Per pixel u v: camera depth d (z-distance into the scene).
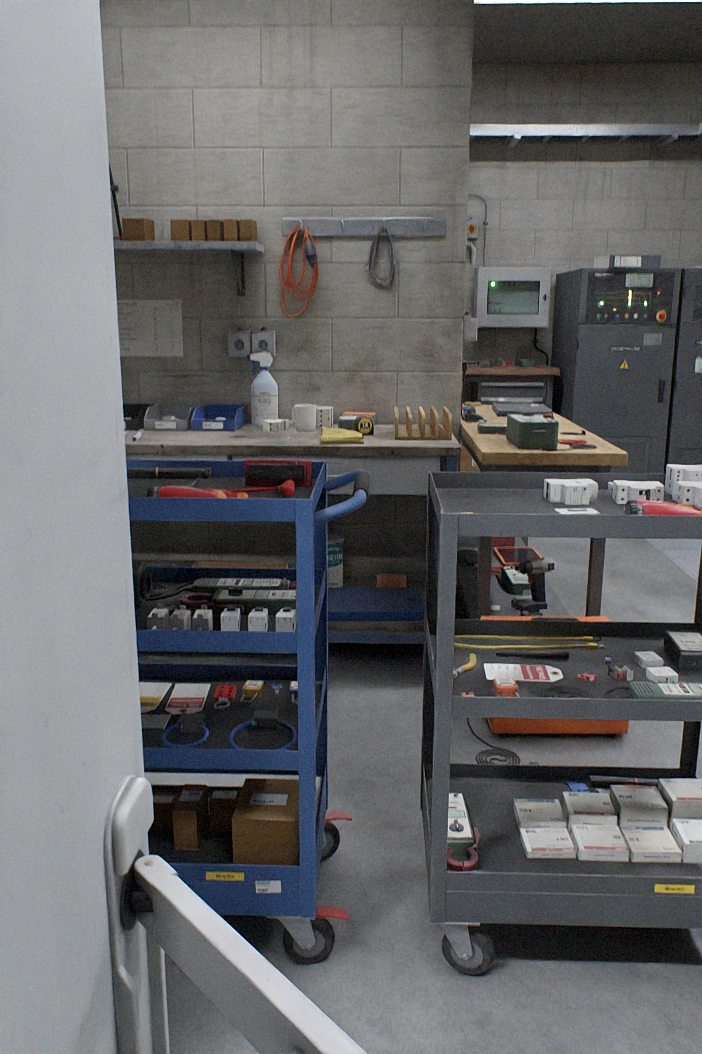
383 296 3.258
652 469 5.528
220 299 3.280
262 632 1.467
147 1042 0.370
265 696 1.813
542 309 5.953
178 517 1.425
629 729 2.608
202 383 3.356
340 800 2.219
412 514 3.449
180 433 3.080
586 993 1.588
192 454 2.838
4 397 0.233
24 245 0.244
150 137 3.155
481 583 2.809
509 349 6.213
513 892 1.563
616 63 5.758
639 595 3.871
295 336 3.303
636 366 5.382
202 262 3.251
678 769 1.920
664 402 5.428
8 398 0.236
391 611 3.027
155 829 1.739
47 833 0.267
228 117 3.130
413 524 3.459
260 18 3.051
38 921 0.262
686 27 5.042
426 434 2.984
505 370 5.689
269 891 1.584
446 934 1.613
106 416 0.312
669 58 5.643
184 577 1.850
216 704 1.772
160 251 3.245
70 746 0.284
